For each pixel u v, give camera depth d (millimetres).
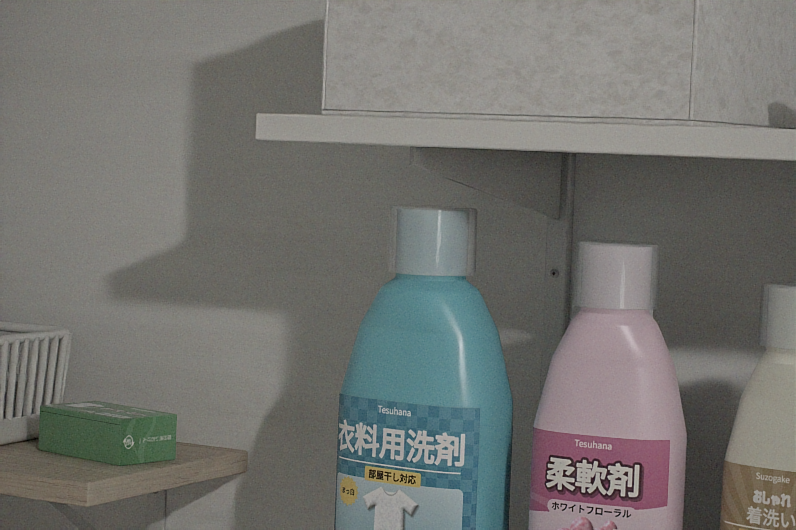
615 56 1241
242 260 1663
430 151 1328
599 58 1246
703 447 1475
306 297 1634
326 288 1625
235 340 1668
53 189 1754
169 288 1698
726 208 1462
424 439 1347
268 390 1654
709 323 1470
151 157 1703
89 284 1738
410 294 1357
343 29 1333
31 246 1767
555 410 1300
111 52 1720
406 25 1310
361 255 1608
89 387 1742
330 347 1625
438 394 1344
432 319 1352
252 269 1658
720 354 1467
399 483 1357
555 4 1259
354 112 1331
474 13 1287
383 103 1320
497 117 1281
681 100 1222
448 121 1270
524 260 1540
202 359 1684
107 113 1724
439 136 1273
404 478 1355
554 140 1235
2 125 1779
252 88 1653
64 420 1599
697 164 1471
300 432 1641
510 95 1276
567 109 1258
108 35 1721
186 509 1697
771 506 1244
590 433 1286
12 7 1770
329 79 1339
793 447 1238
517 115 1276
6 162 1778
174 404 1699
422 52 1305
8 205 1778
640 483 1277
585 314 1299
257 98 1651
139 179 1710
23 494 1505
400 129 1286
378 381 1368
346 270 1615
